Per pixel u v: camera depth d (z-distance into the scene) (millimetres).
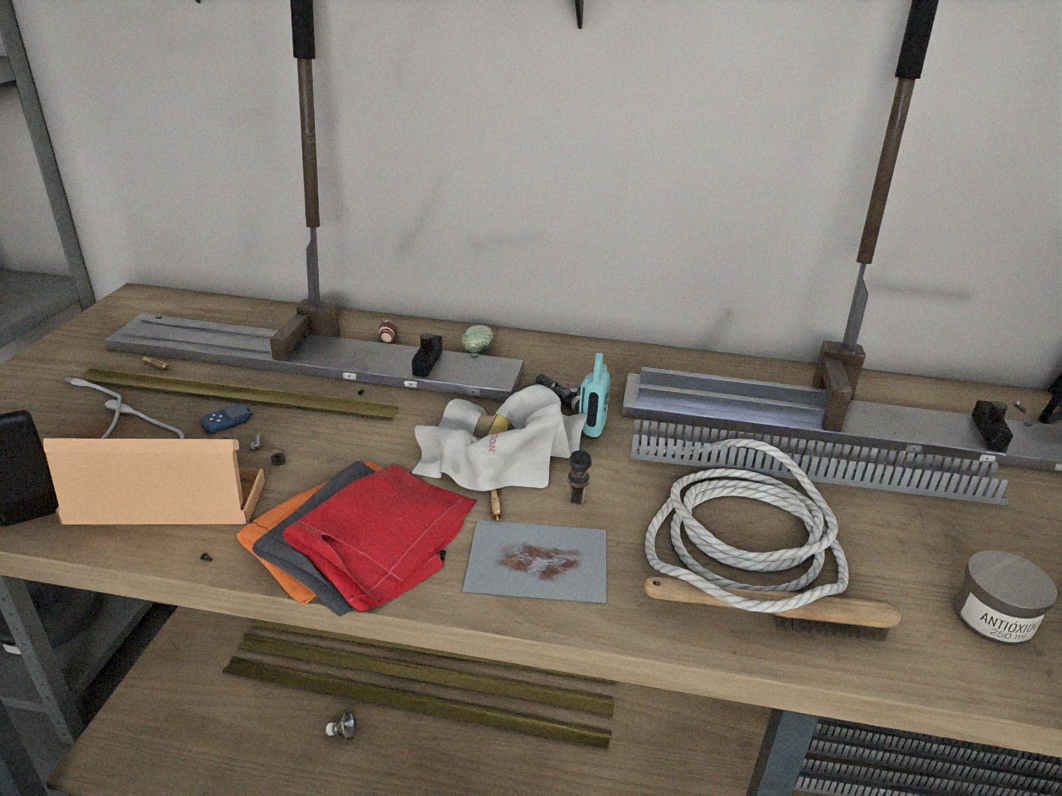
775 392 1207
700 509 1015
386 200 1349
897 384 1309
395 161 1311
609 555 937
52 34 1301
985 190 1175
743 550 953
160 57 1290
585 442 1132
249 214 1408
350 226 1386
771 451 1051
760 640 836
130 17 1264
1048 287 1231
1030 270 1223
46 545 913
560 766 1481
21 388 1193
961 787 1450
